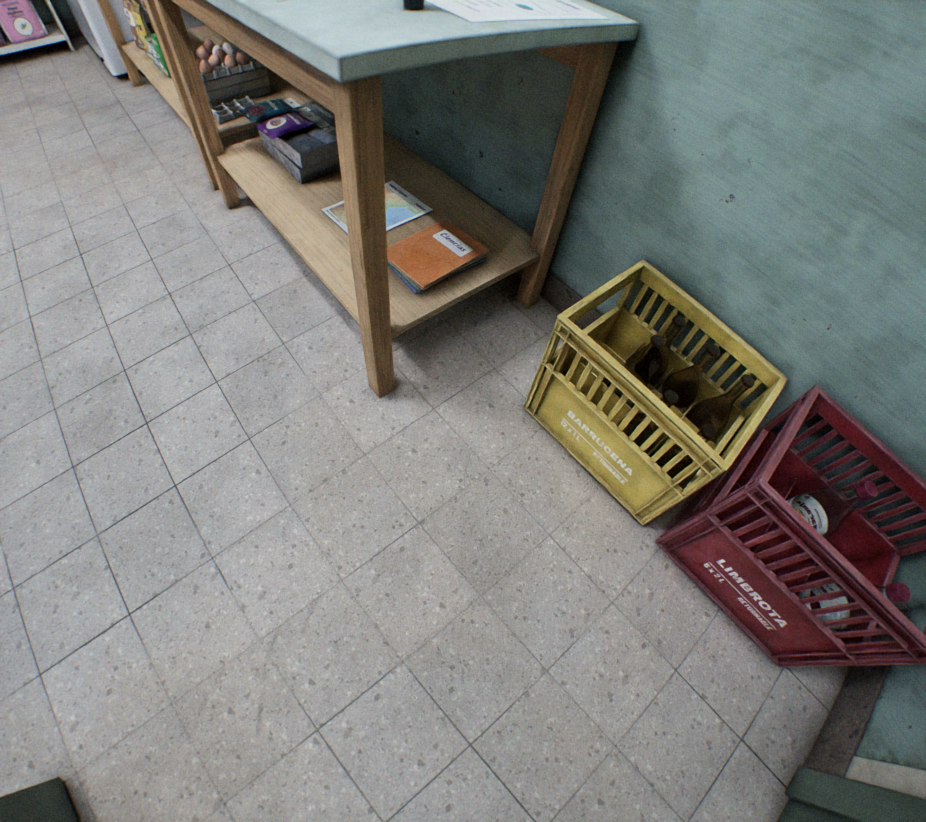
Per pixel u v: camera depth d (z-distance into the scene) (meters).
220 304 1.166
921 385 0.619
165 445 0.931
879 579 0.739
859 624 0.694
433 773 0.674
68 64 2.002
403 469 0.980
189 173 1.493
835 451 0.779
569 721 0.742
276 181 1.179
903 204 0.525
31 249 1.208
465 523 0.932
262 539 0.857
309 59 0.451
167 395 0.998
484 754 0.699
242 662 0.729
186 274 1.214
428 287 0.973
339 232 1.078
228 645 0.740
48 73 1.927
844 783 0.609
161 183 1.447
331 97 0.528
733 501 0.696
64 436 0.903
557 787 0.679
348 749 0.678
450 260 1.013
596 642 0.826
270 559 0.838
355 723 0.703
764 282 0.763
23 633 0.683
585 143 0.861
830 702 0.786
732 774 0.705
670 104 0.714
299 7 0.503
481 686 0.763
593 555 0.923
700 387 0.989
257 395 1.031
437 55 0.481
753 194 0.693
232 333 1.118
